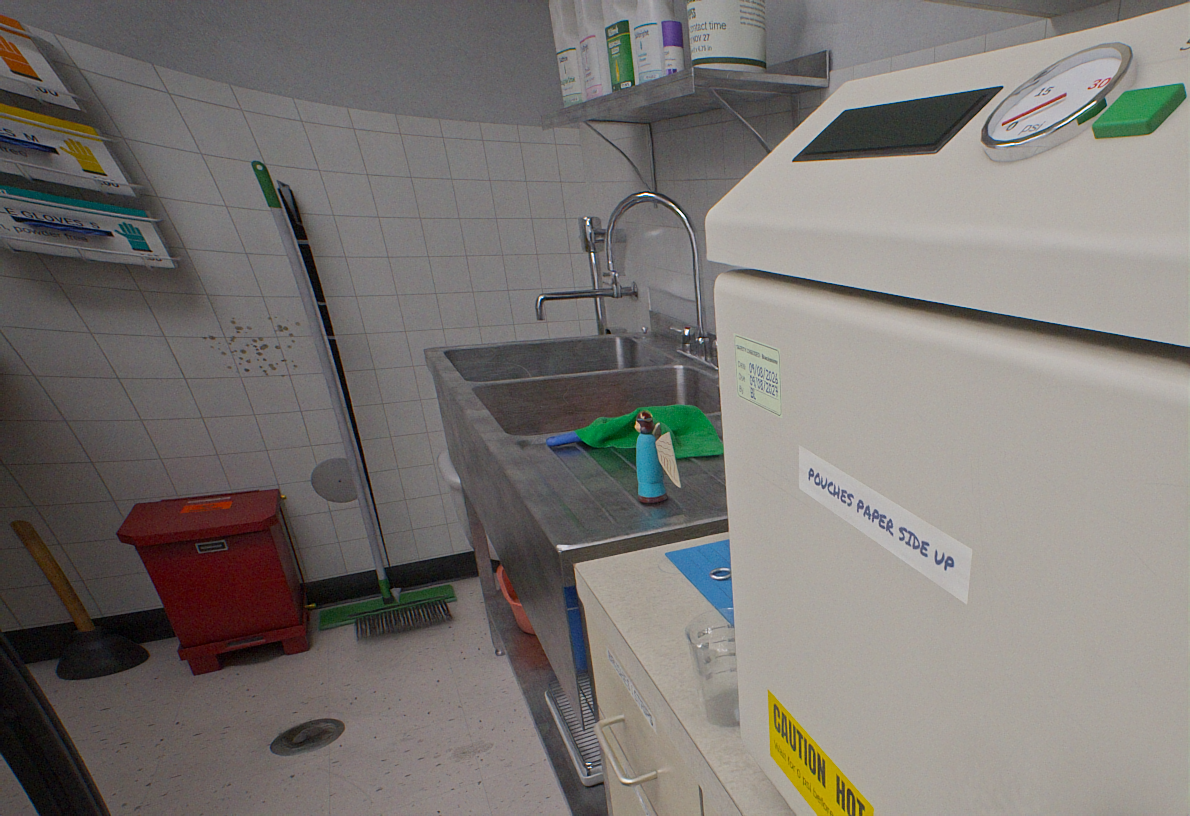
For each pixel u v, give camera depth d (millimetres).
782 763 448
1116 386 196
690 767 609
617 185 2397
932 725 302
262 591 2349
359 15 2288
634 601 784
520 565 1304
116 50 2150
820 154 345
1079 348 208
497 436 1347
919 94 328
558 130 2587
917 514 281
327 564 2678
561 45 1924
